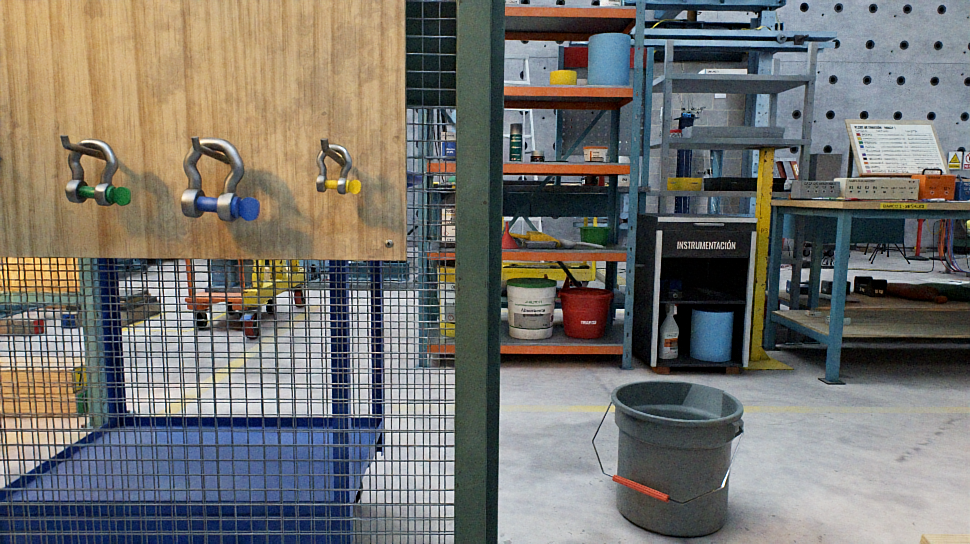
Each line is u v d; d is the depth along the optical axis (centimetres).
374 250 90.0
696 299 286.5
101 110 86.9
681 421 143.7
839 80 907.2
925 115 915.8
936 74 908.7
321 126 87.7
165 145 87.6
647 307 292.1
